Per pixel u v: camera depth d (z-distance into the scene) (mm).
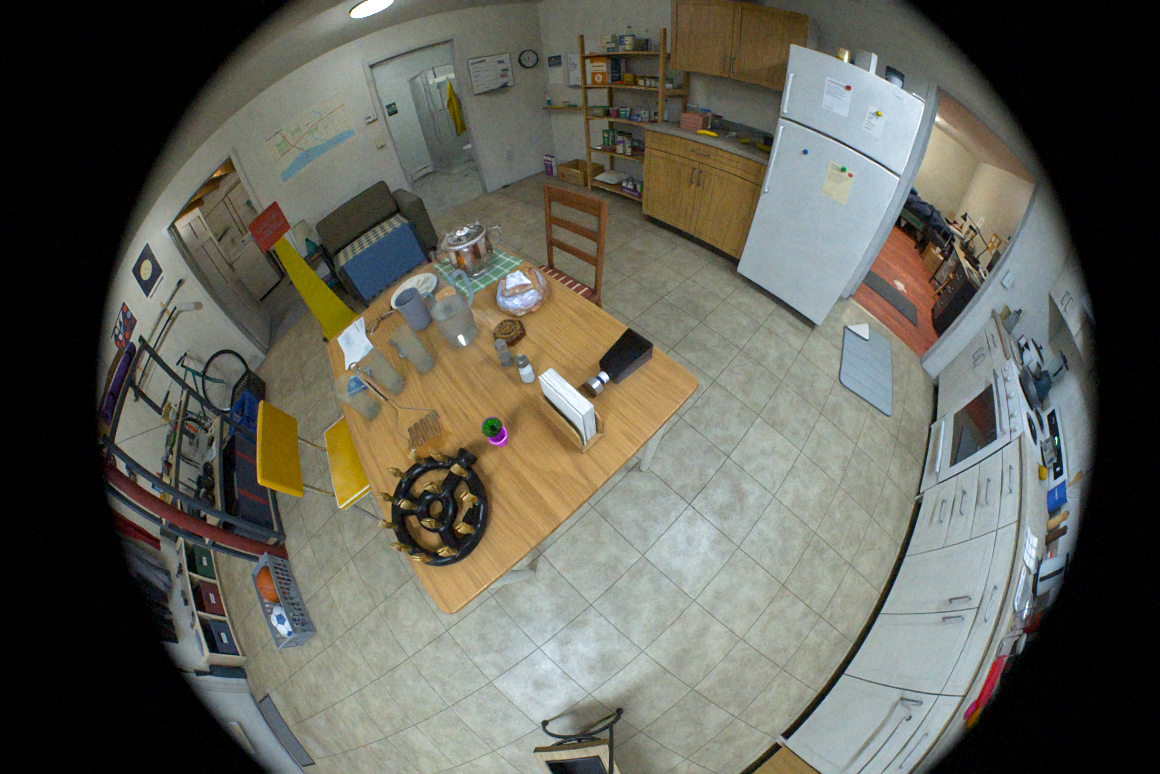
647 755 658
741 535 1179
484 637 989
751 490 1278
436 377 766
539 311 866
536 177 3191
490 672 901
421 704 759
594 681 890
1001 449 492
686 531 1211
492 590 1103
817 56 512
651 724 758
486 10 1145
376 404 732
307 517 1216
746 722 696
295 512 1223
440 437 675
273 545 1006
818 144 914
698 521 1229
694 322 1800
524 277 834
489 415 701
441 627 998
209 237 988
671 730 730
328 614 935
